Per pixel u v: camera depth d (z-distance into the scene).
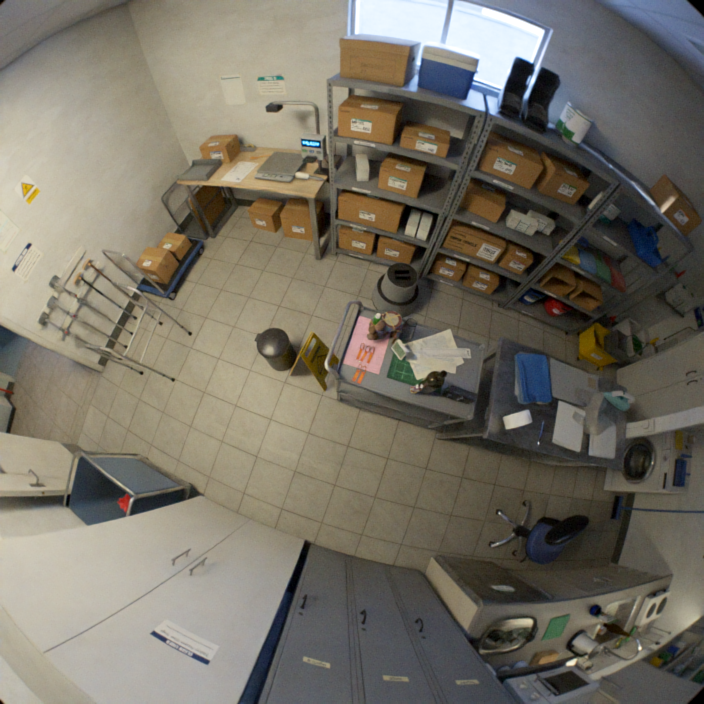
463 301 2.549
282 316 2.457
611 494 1.866
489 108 1.030
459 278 2.454
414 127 1.370
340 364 1.431
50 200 1.116
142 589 0.584
